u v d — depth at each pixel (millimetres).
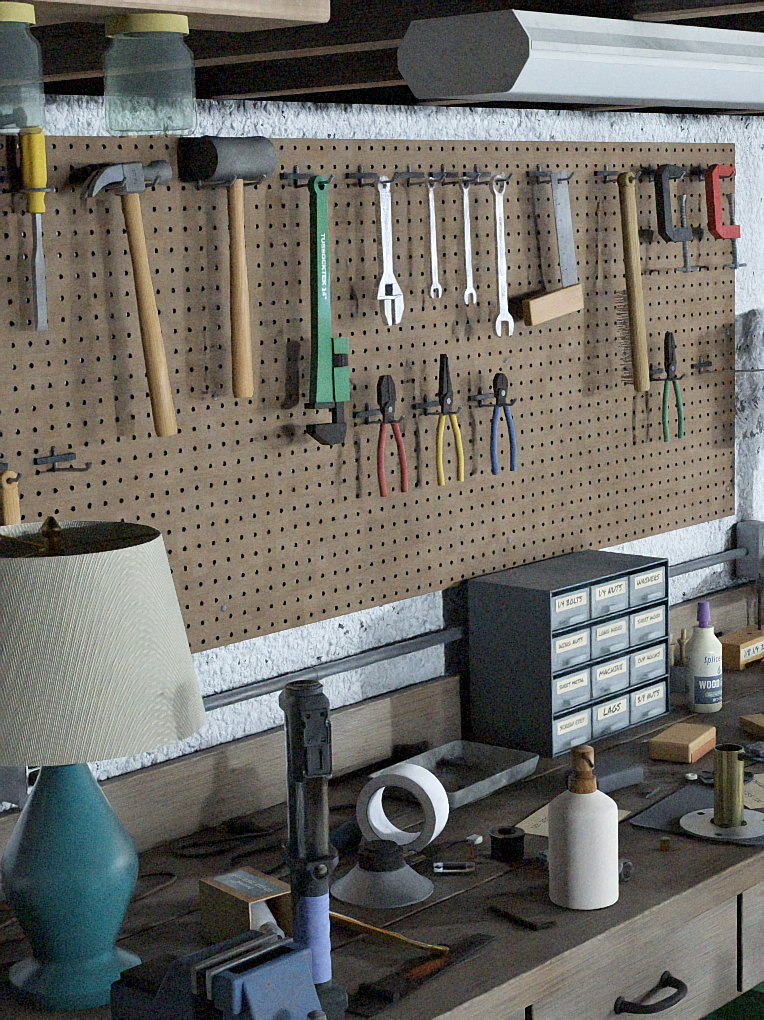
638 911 2201
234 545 2533
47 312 2271
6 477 2188
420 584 2824
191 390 2459
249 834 2475
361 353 2687
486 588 2861
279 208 2543
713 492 3406
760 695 3140
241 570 2546
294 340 2585
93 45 2006
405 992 1985
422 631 2890
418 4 1708
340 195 2629
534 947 2103
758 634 3379
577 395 3077
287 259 2562
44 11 1189
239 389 2451
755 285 3517
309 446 2624
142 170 2297
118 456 2371
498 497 2946
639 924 2191
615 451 3169
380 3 1737
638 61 1552
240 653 2606
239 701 2566
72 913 1959
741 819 2467
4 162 2207
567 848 2201
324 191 2538
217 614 2520
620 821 2525
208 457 2485
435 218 2781
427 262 2776
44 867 1952
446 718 2902
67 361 2299
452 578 2881
